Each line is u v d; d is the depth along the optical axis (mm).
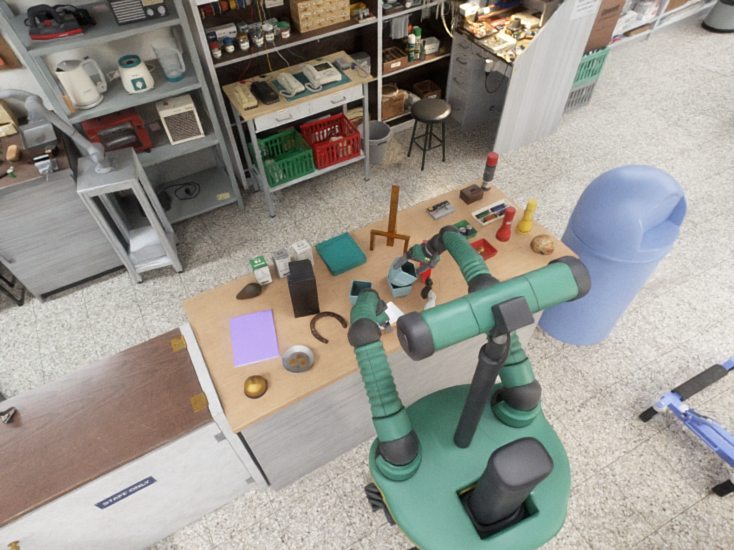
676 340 2805
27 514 1556
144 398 1722
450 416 1462
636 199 2082
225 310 1976
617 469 2370
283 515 2297
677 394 2493
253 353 1828
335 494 2345
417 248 1721
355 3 3466
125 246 3452
